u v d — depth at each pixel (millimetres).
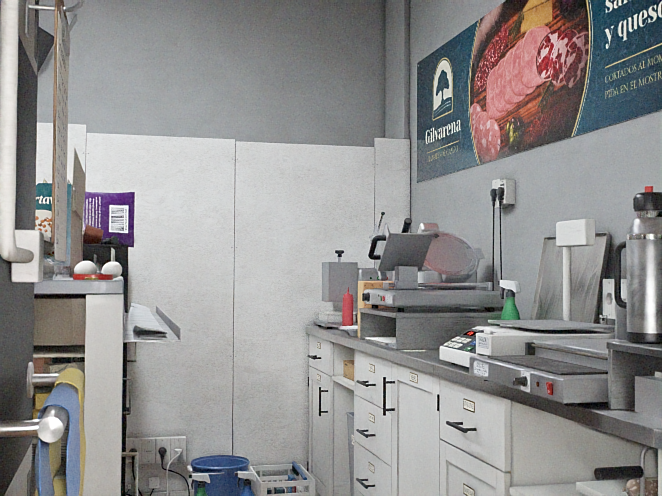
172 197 4318
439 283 3341
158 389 4276
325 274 4338
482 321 3170
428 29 4381
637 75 2584
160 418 4275
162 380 4282
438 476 2632
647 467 2267
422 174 4424
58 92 1048
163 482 4270
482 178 3700
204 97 4731
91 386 1770
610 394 1751
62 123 1124
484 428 2305
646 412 1694
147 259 4280
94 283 1777
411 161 4612
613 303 2628
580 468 2221
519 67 3356
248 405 4378
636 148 2594
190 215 4336
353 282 4304
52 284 1757
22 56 1090
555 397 1792
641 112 2562
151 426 4264
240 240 4391
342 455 4002
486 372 2137
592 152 2836
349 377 3854
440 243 3551
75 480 926
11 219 797
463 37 3913
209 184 4363
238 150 4401
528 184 3280
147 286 4277
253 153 4419
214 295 4354
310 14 4886
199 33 4734
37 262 987
